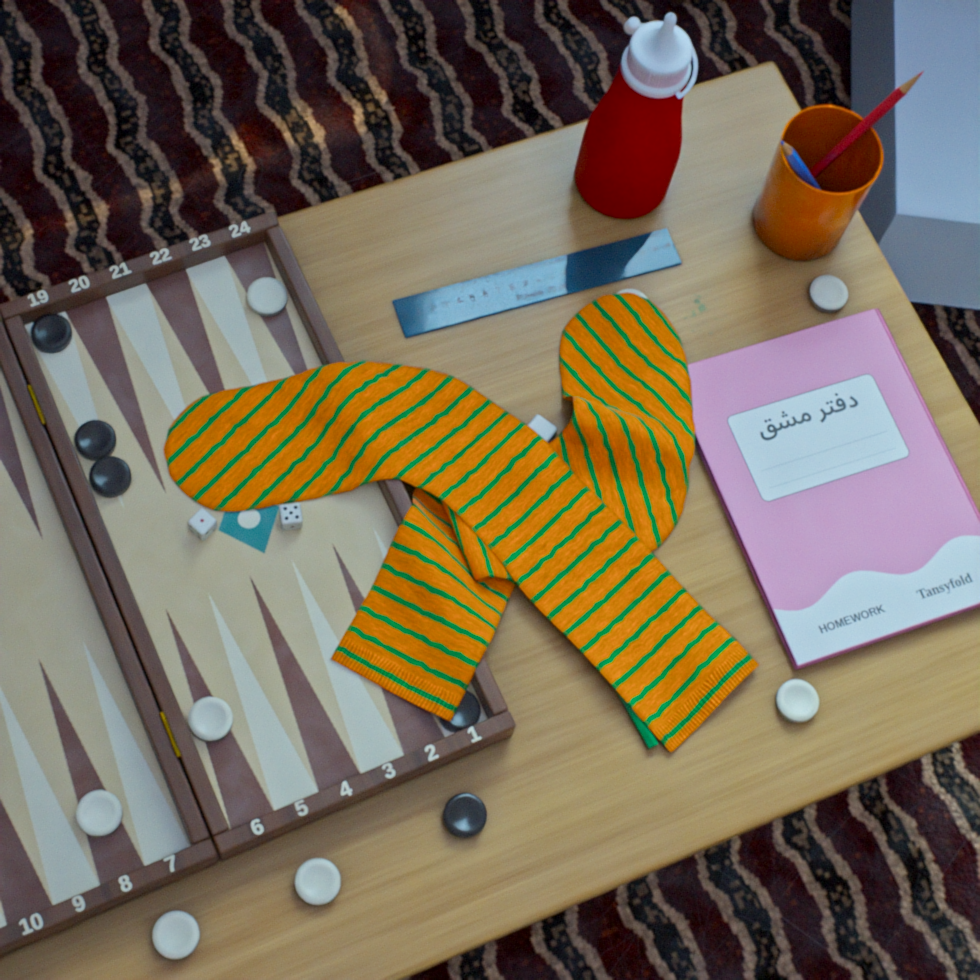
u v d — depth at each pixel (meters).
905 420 1.300
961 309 1.702
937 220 1.576
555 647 1.219
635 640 1.224
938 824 1.508
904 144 1.599
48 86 1.703
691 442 1.271
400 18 1.770
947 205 1.578
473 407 1.279
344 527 1.229
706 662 1.213
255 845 1.143
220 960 1.121
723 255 1.350
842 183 1.352
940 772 1.526
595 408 1.256
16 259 1.630
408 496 1.225
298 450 1.245
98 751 1.155
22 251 1.634
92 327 1.269
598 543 1.246
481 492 1.245
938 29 1.652
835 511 1.267
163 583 1.202
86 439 1.230
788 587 1.242
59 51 1.719
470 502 1.237
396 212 1.338
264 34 1.748
